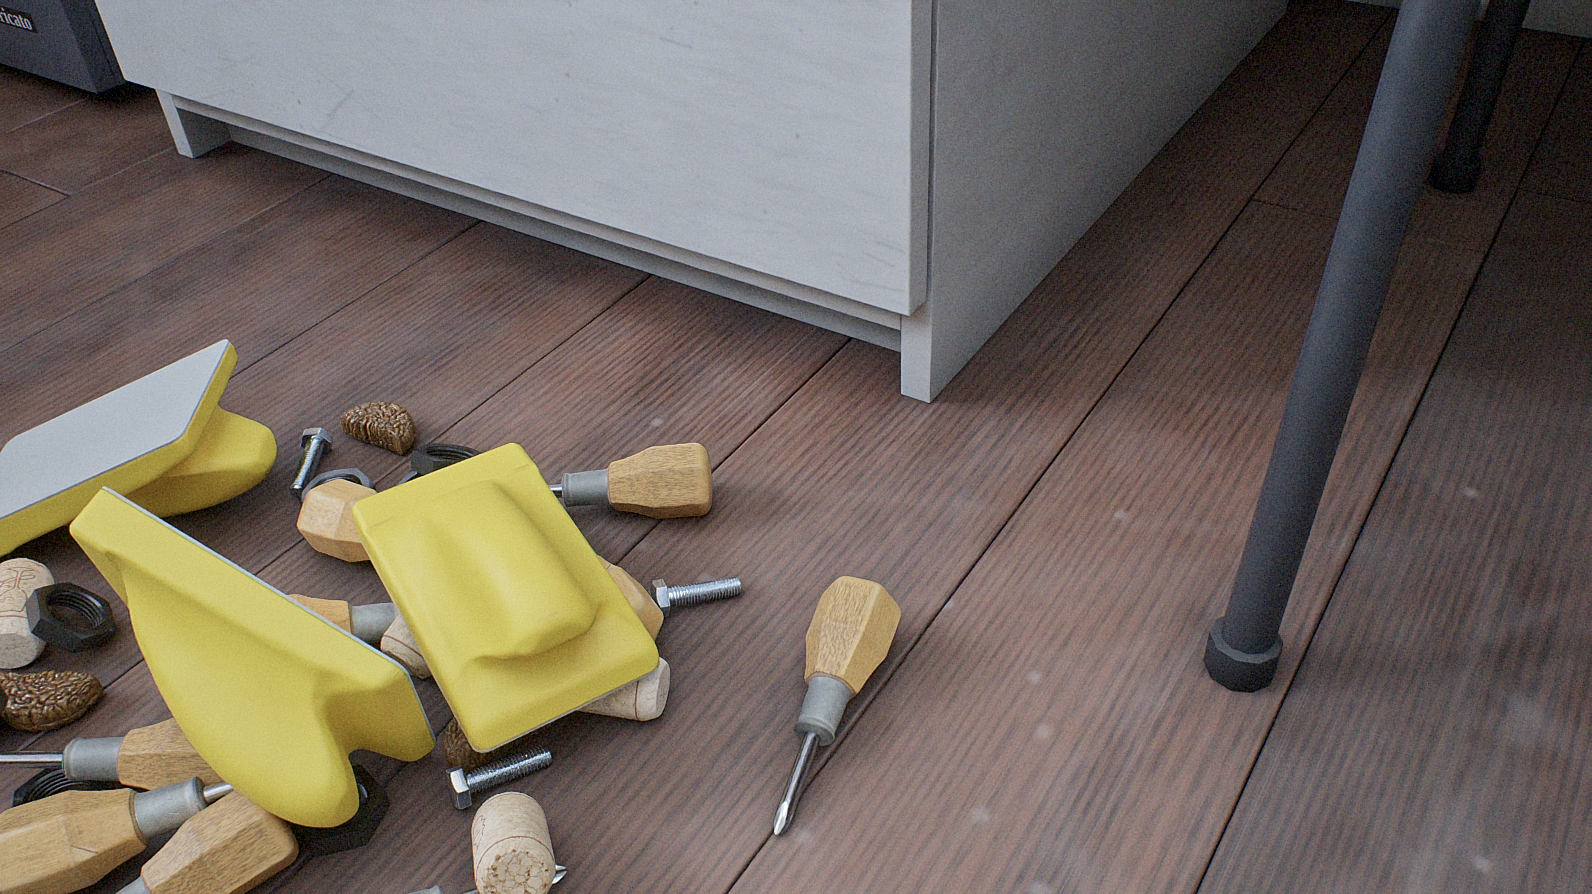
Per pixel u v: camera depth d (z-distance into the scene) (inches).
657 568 21.40
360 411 24.23
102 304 28.60
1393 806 17.29
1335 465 22.68
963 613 20.34
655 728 18.84
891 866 16.92
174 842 16.51
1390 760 17.86
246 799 16.74
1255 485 22.37
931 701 19.01
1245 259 28.02
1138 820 17.30
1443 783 17.53
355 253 29.86
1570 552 20.79
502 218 30.34
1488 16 27.41
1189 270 27.75
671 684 19.46
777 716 18.91
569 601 16.79
